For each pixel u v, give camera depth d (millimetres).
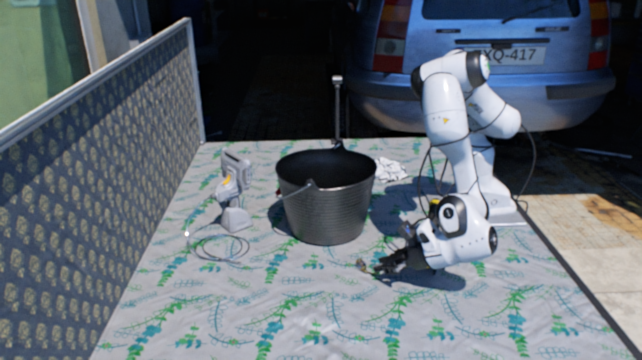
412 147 2344
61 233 1049
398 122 3055
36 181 958
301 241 1615
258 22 11603
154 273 1468
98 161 1243
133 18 2556
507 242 1591
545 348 1173
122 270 1381
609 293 2568
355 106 3222
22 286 902
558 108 2969
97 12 2127
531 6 3152
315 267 1484
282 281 1425
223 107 5645
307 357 1160
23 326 901
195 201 1880
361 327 1248
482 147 1649
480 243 1215
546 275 1430
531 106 2940
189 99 2211
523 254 1528
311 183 1446
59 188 1045
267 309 1316
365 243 1599
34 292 940
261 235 1652
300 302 1340
